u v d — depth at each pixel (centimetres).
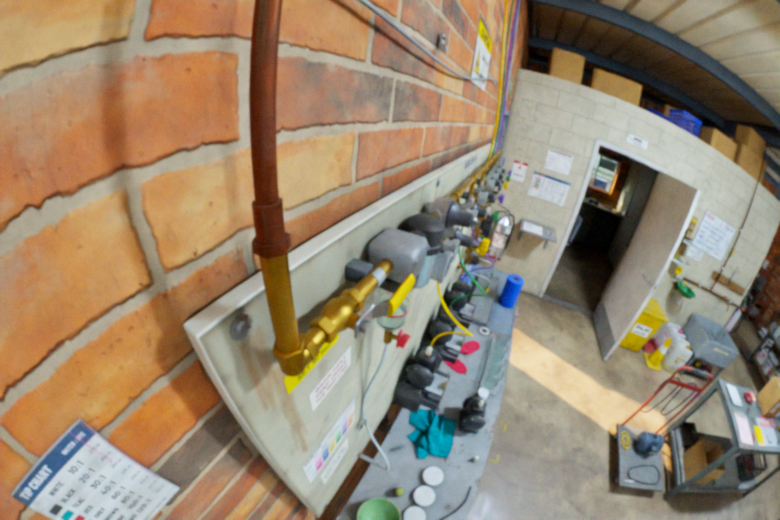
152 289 14.8
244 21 13.0
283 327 17.1
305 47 19.0
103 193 9.9
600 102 202.1
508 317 164.3
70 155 7.3
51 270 7.7
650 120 181.5
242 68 15.1
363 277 30.1
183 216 15.7
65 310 8.8
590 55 288.1
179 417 18.6
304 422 33.0
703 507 75.3
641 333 240.1
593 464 149.1
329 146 27.8
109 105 8.3
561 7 166.8
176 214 15.2
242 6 12.1
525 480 146.4
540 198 280.3
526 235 307.3
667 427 161.8
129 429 13.5
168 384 17.2
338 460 55.4
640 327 238.1
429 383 84.9
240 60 14.6
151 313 15.0
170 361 17.2
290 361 18.5
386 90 33.5
